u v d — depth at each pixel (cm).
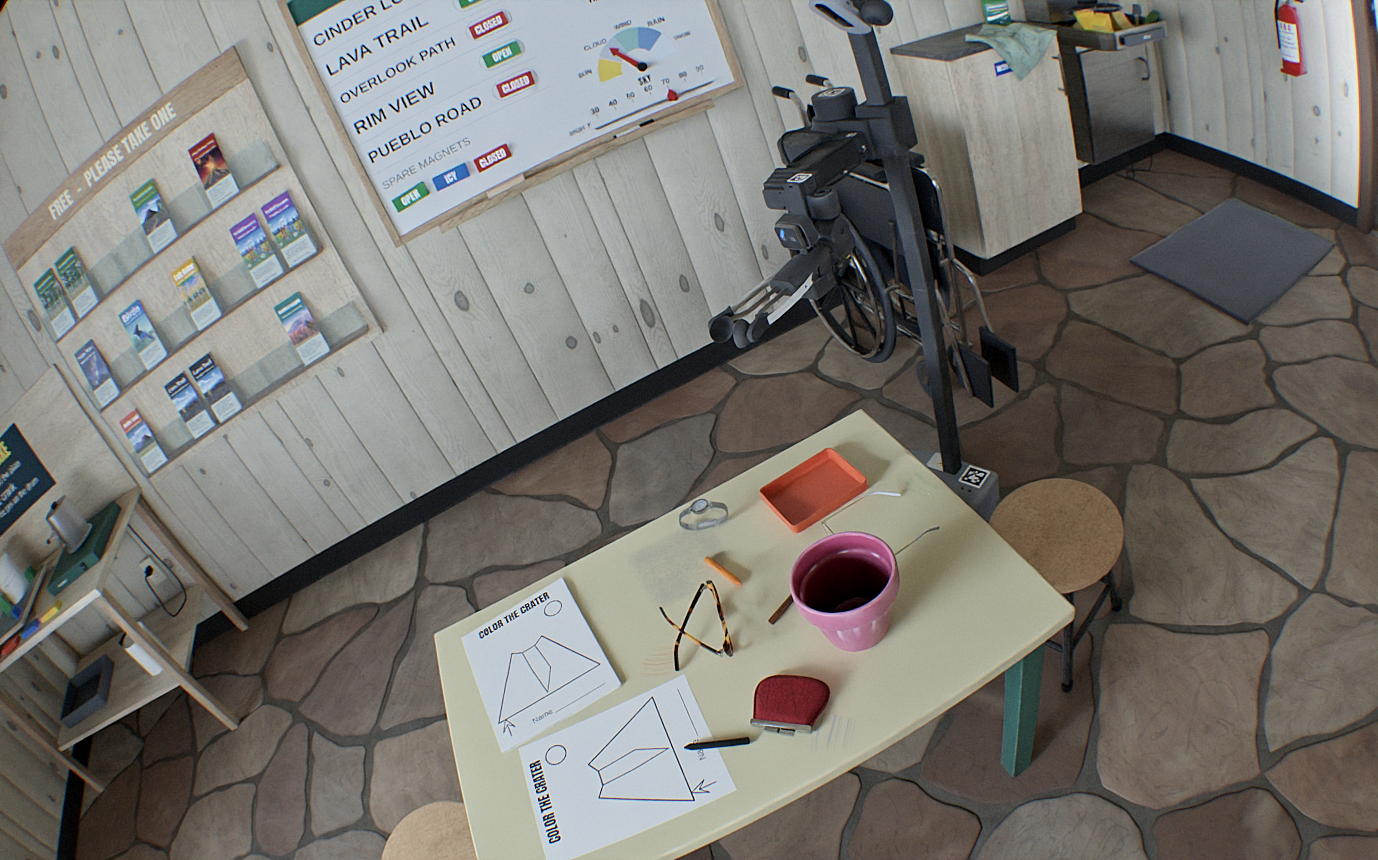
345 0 162.2
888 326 210.7
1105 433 182.1
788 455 134.1
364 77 176.7
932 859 117.3
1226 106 243.6
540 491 248.3
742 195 241.1
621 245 235.4
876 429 131.4
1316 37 168.8
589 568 128.5
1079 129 247.8
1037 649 96.9
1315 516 131.7
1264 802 92.7
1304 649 110.8
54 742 177.1
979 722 136.4
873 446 128.3
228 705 212.7
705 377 268.0
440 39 179.5
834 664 97.6
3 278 150.0
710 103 209.5
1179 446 167.9
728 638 102.0
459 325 228.7
